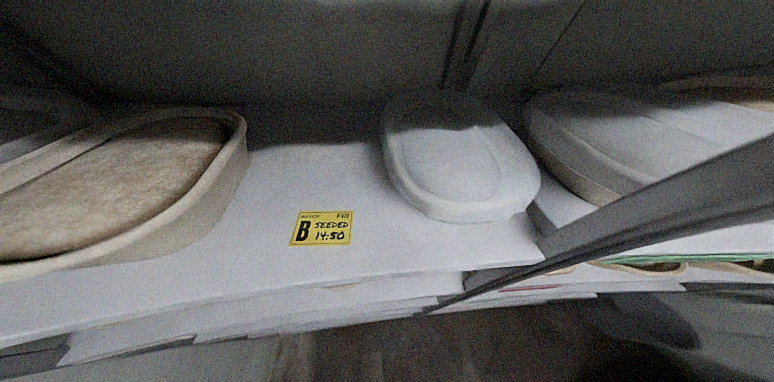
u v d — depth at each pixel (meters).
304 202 0.306
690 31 0.548
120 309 0.216
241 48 0.442
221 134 0.297
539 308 1.373
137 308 0.216
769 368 1.033
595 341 1.280
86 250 0.171
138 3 0.391
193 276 0.234
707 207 0.147
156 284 0.229
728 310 1.072
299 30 0.426
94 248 0.172
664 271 0.445
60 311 0.218
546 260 0.255
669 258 0.264
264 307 0.446
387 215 0.291
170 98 0.514
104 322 0.225
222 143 0.288
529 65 0.541
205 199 0.231
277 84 0.504
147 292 0.224
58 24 0.415
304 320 0.654
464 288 0.475
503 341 1.249
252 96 0.522
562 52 0.529
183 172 0.235
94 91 0.465
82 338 0.427
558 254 0.238
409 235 0.270
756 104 0.329
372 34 0.443
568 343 1.264
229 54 0.449
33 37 0.430
